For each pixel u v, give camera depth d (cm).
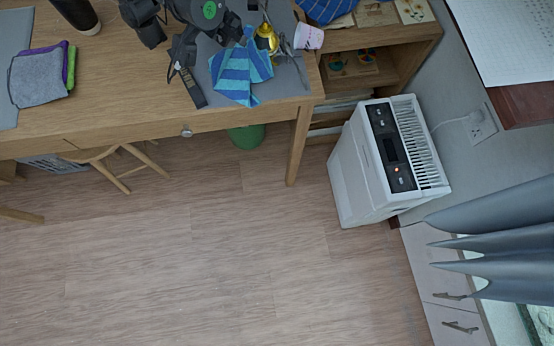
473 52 39.5
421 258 107.0
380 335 114.5
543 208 48.7
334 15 73.2
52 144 67.1
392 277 121.7
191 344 113.2
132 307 117.5
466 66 72.6
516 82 37.9
